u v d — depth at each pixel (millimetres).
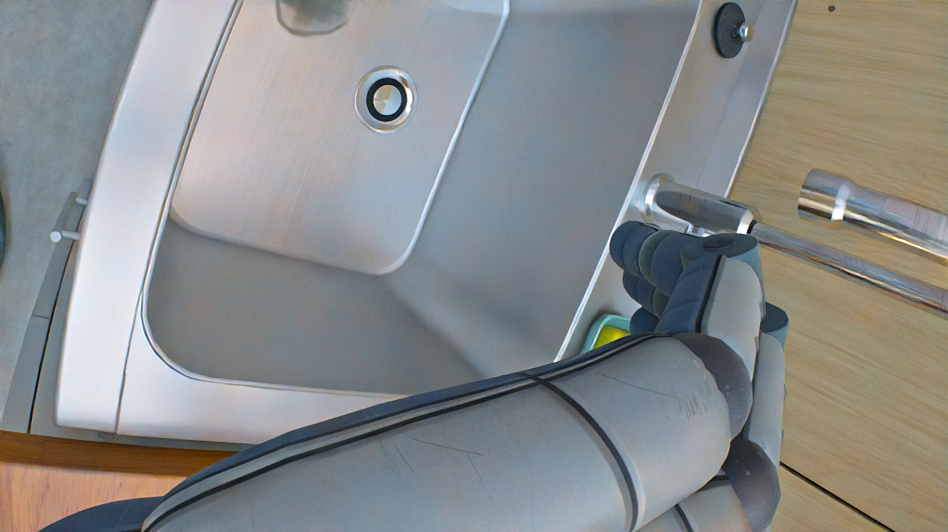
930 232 166
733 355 57
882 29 417
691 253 86
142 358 279
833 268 360
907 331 367
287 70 525
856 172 425
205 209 526
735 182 516
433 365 489
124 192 245
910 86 392
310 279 560
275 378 346
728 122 526
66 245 527
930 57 378
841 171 437
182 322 347
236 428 331
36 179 835
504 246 581
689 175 529
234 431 330
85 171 891
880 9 419
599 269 493
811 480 410
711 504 55
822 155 454
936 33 373
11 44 724
